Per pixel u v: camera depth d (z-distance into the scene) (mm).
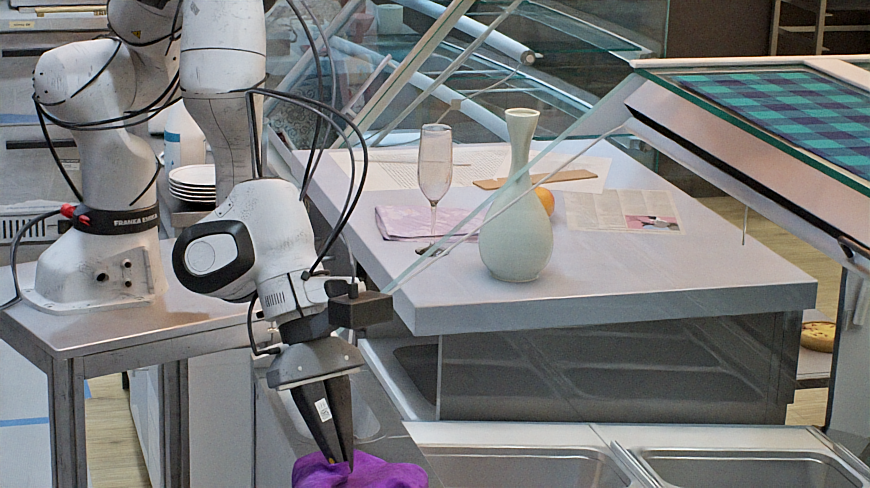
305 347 2094
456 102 3584
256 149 2125
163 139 4066
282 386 2077
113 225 2515
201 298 2578
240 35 2121
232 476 3695
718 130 2256
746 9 6905
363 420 2398
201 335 2489
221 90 2115
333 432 2094
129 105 2489
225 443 3666
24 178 5791
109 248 2517
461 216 3039
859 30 7031
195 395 3614
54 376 2376
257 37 2140
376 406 2384
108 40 2479
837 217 1925
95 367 2399
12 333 2492
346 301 2001
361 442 2265
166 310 2522
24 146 5725
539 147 3579
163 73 2465
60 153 5797
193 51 2123
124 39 2385
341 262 3199
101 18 5674
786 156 2096
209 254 2100
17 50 5621
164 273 2613
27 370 5045
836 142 2116
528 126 2659
